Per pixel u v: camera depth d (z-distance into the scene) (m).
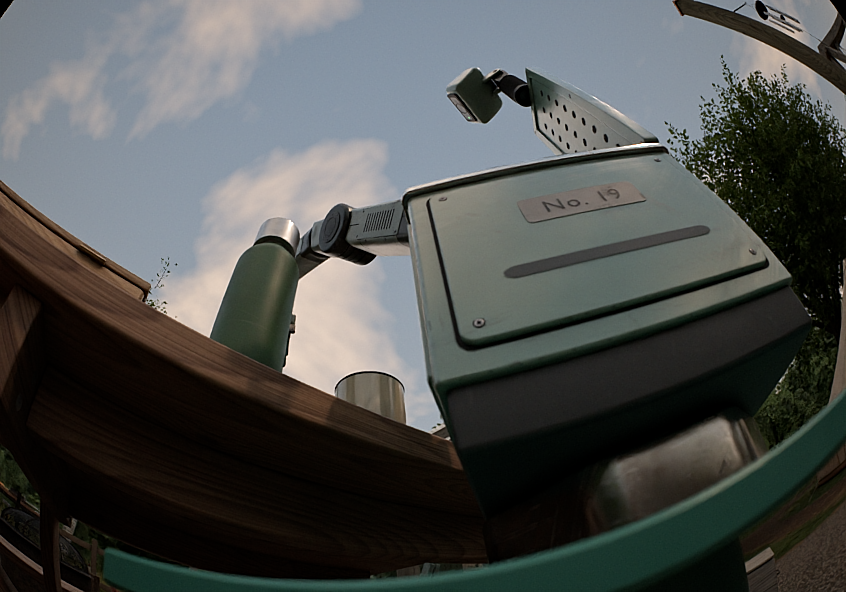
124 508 0.518
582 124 0.356
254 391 0.277
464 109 0.595
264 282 0.407
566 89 0.353
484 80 0.569
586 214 0.194
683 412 0.140
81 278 0.199
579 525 0.135
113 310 0.213
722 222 0.166
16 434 0.151
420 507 0.472
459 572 0.053
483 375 0.149
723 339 0.130
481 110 0.585
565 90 0.356
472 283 0.178
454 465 0.394
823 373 25.007
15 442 0.157
